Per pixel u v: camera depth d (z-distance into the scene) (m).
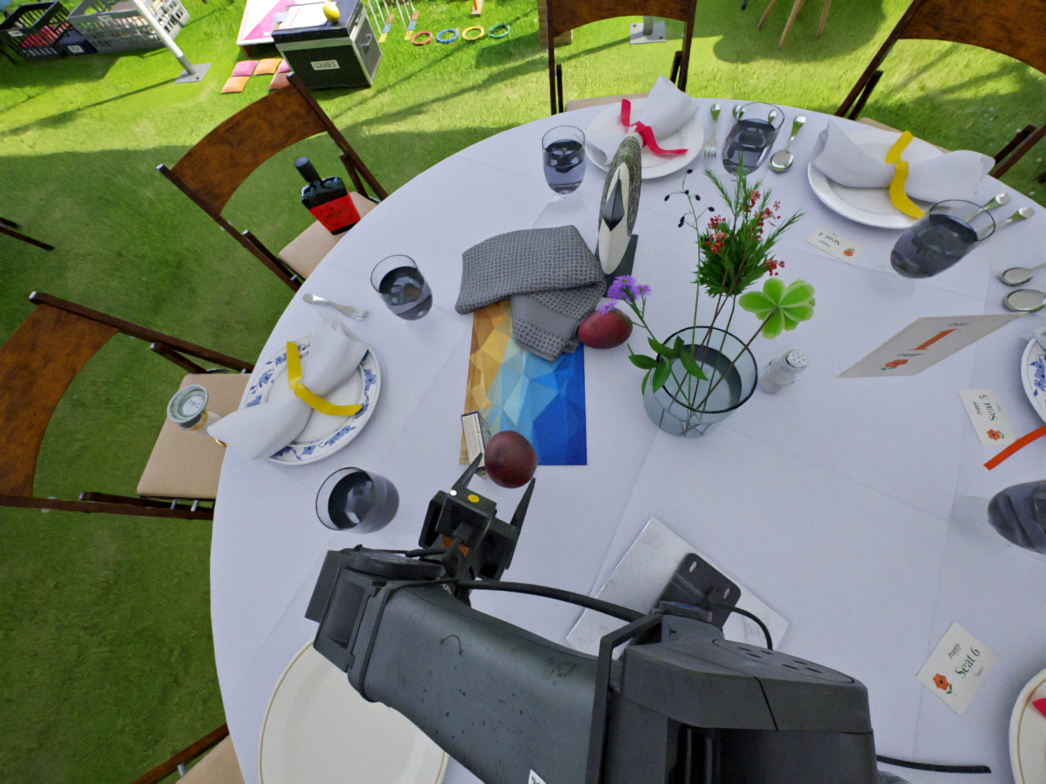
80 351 0.917
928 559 0.506
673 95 0.825
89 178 2.363
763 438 0.588
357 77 2.349
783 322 0.538
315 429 0.672
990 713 0.443
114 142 2.484
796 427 0.588
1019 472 0.532
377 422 0.671
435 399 0.676
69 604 1.376
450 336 0.722
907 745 0.440
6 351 0.832
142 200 2.220
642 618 0.175
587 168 0.850
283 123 1.131
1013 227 0.676
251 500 0.643
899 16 2.086
